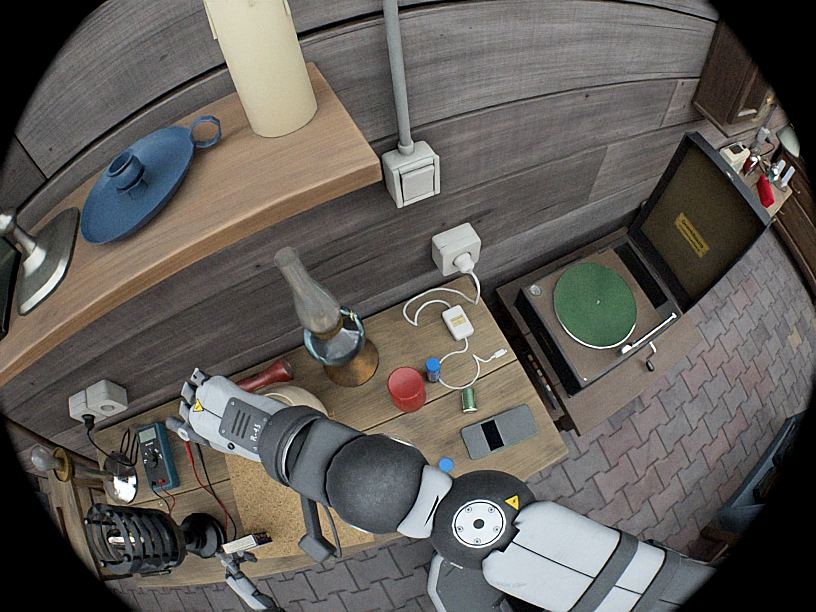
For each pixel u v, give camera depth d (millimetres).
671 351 909
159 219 257
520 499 184
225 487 695
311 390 796
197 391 275
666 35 467
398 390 671
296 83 253
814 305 1507
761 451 1201
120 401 644
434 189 553
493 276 1012
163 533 445
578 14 401
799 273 1662
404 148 492
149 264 237
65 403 608
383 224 650
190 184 272
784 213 1624
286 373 768
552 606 140
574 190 818
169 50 260
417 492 206
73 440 759
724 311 1638
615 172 831
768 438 1222
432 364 708
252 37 201
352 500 199
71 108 235
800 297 1575
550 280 940
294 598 1191
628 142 739
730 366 1482
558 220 907
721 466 1240
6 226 187
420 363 807
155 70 269
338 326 623
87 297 229
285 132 282
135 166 251
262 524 651
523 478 672
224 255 540
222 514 663
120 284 232
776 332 1510
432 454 714
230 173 271
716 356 1525
